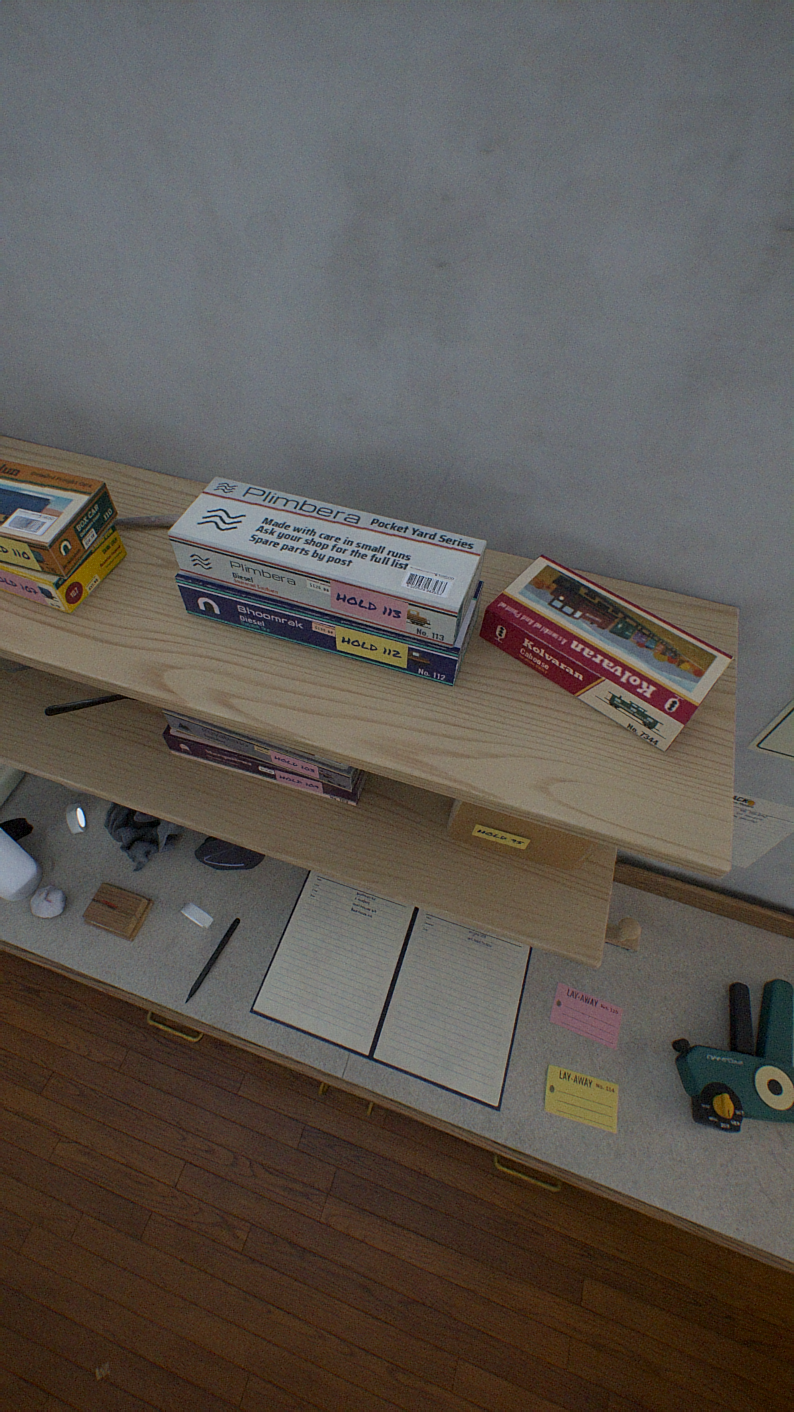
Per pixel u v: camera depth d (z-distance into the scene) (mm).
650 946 1000
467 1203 1523
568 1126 864
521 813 466
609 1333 1395
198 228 472
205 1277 1444
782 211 358
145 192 464
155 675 526
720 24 312
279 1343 1383
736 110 333
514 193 392
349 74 374
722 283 393
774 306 394
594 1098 881
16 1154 1573
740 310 401
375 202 421
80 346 591
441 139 383
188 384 585
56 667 536
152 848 1057
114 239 500
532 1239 1486
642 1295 1431
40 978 1806
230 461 642
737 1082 857
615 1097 882
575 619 511
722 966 984
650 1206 816
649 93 339
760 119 333
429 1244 1479
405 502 610
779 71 318
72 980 1804
